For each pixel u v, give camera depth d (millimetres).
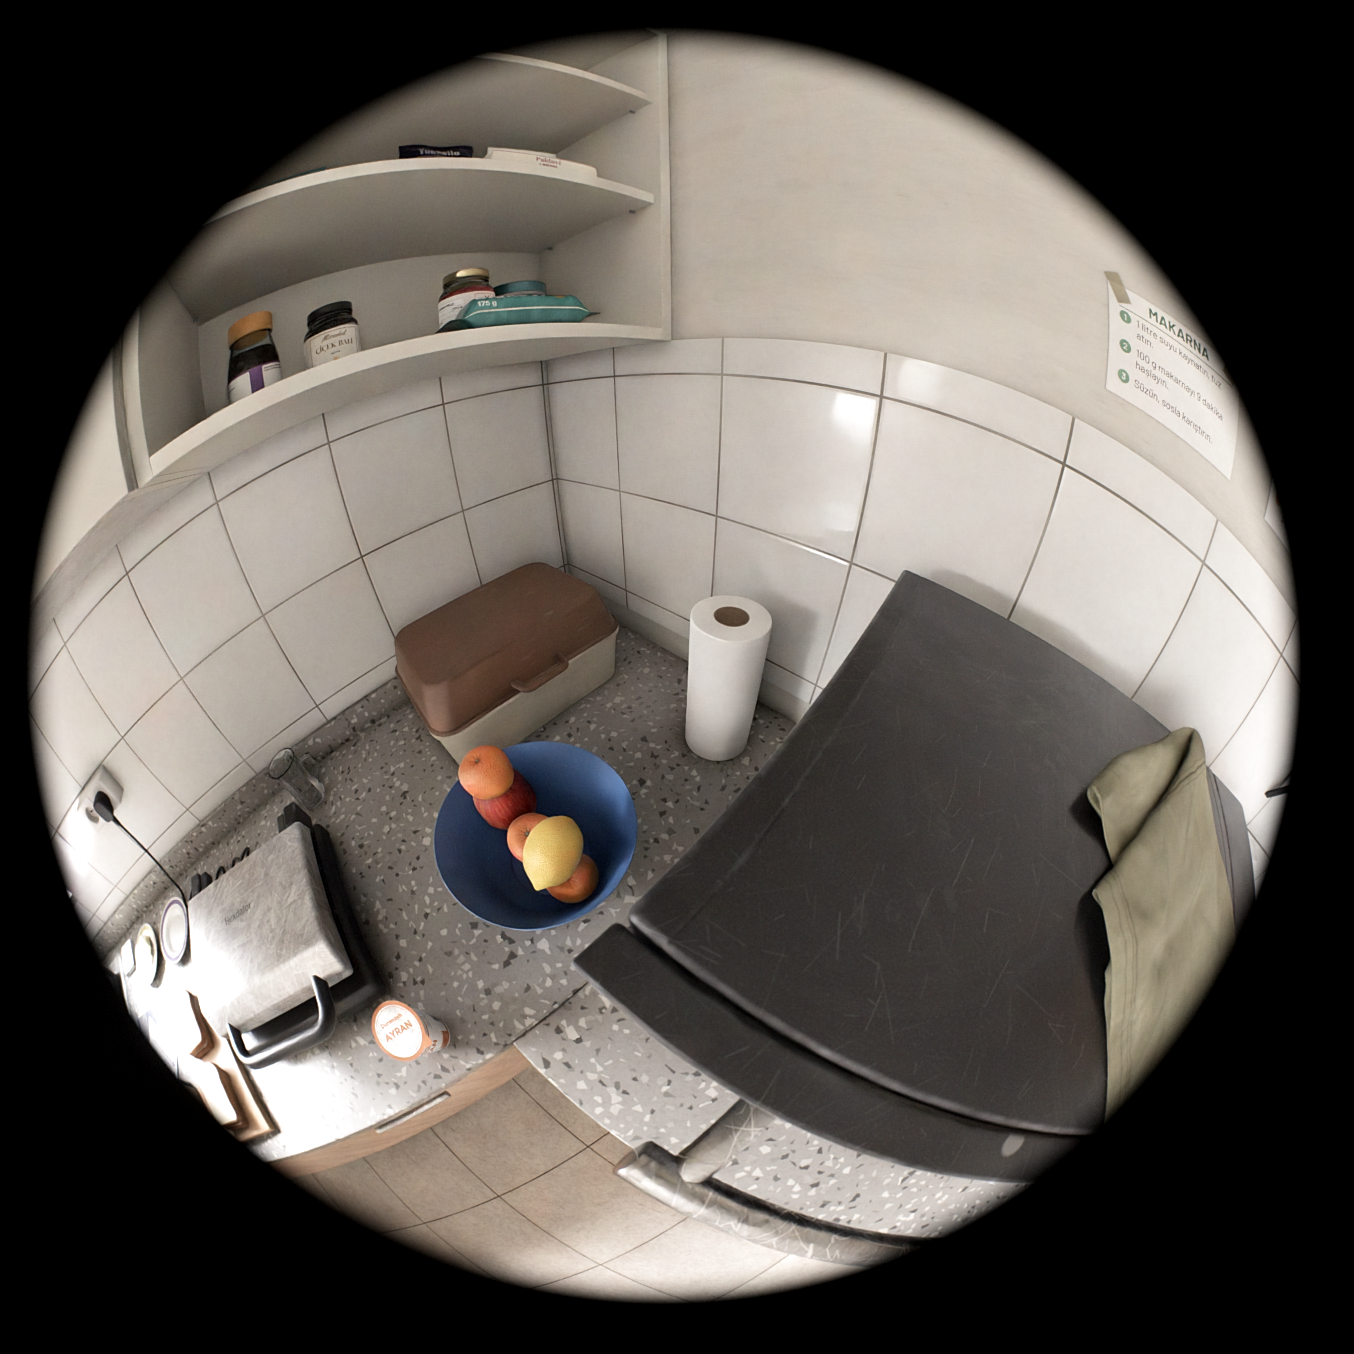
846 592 450
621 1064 263
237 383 152
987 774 148
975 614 259
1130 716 158
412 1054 190
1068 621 254
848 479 373
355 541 478
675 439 499
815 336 303
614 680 715
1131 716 158
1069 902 86
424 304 341
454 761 571
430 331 378
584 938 381
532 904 392
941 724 175
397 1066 207
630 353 455
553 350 425
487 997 310
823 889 120
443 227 216
